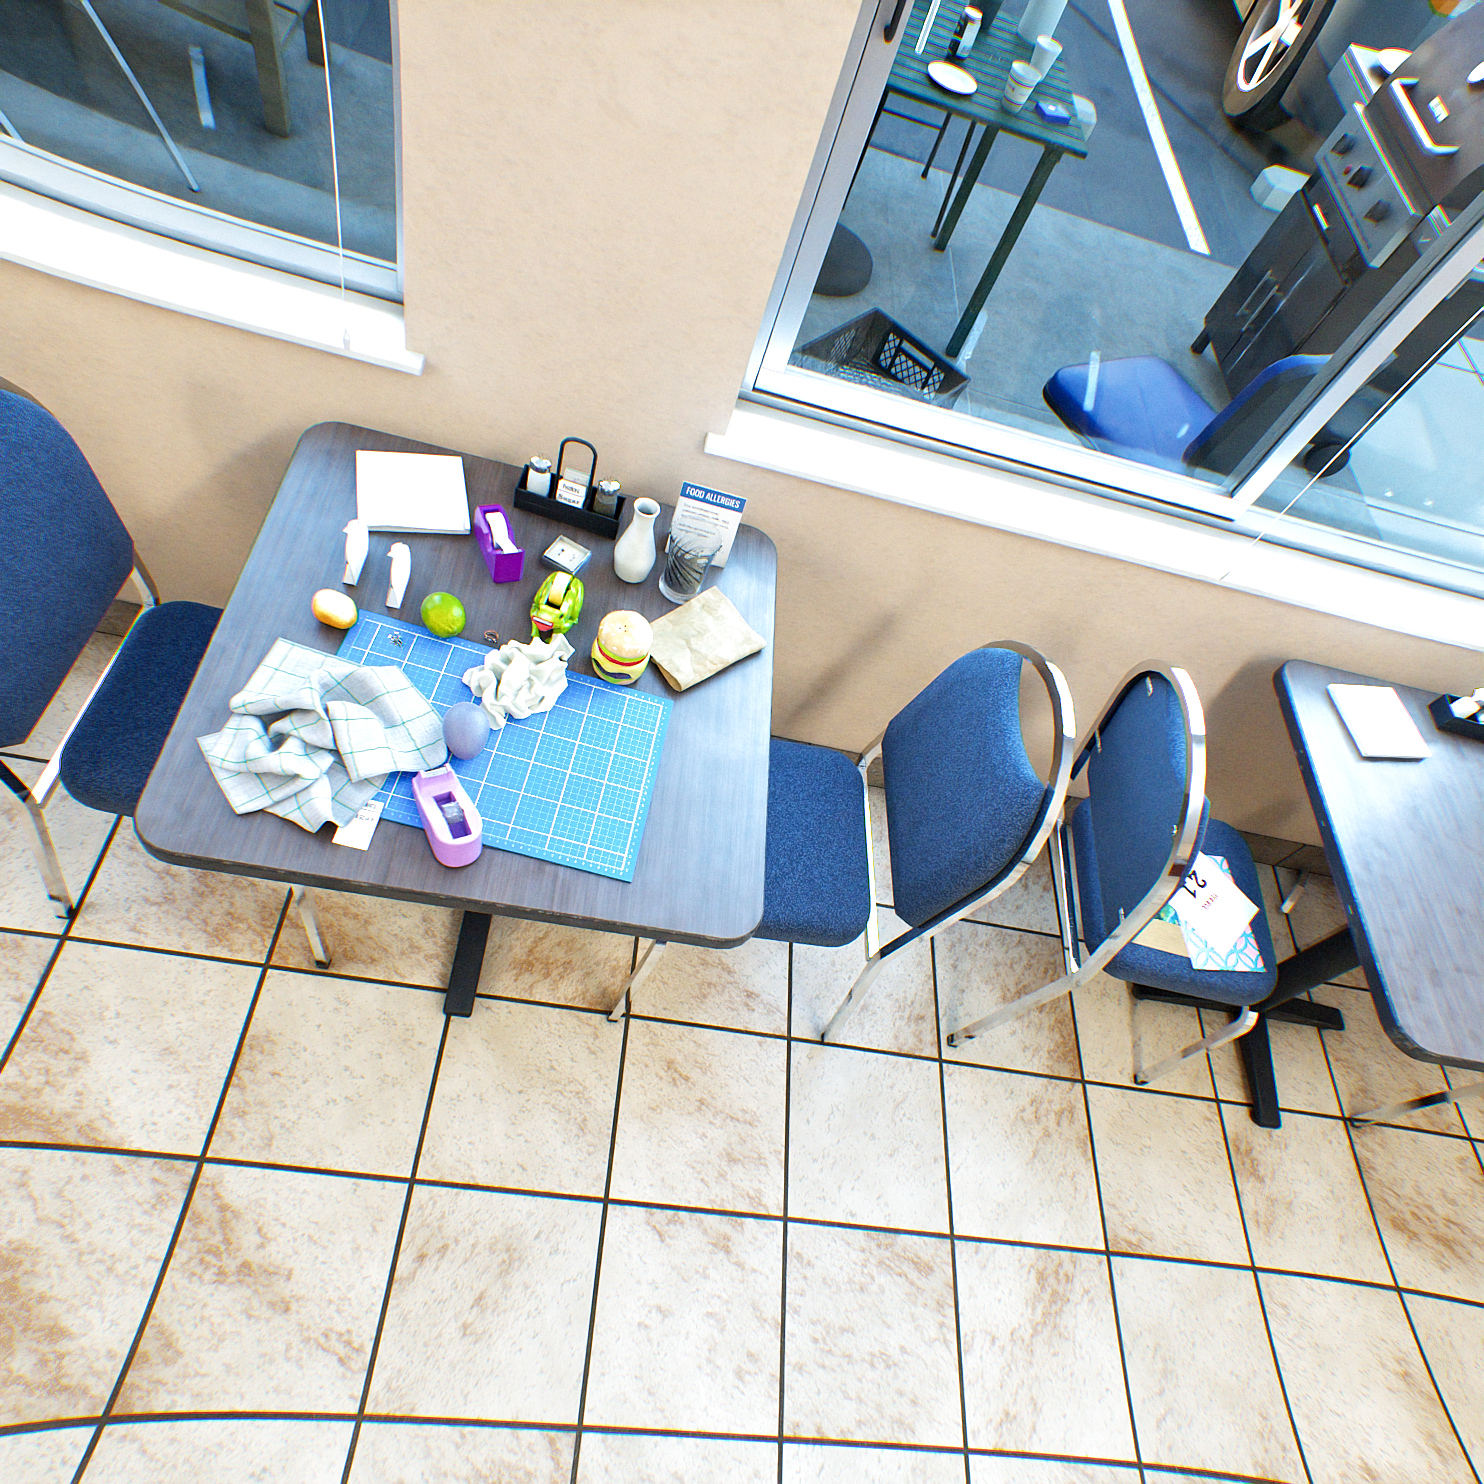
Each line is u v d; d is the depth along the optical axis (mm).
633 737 1385
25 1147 1582
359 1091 1749
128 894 1819
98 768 1449
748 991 2046
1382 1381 1983
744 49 1161
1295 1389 1925
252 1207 1616
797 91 1193
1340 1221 2140
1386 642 1927
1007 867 1422
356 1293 1592
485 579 1465
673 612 1524
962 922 2280
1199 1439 1828
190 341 1511
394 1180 1693
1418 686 2030
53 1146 1591
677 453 1635
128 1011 1718
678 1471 1584
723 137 1239
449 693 1342
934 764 1605
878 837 2343
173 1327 1511
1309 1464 1863
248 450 1675
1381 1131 2290
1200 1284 1980
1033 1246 1931
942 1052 2094
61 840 1837
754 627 1563
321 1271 1595
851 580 1853
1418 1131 2321
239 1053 1732
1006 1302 1859
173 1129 1643
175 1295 1531
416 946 1910
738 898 1299
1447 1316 2095
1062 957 2305
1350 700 1854
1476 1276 2162
